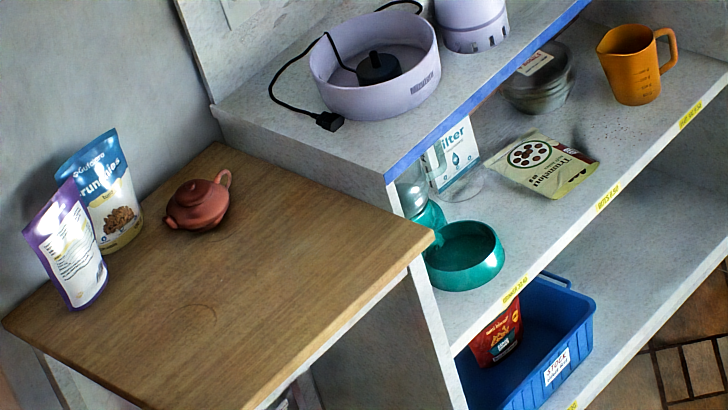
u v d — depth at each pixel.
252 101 3.074
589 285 3.684
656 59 3.457
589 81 3.586
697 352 3.596
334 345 3.356
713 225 3.729
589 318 3.477
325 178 2.988
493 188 3.410
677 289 3.615
